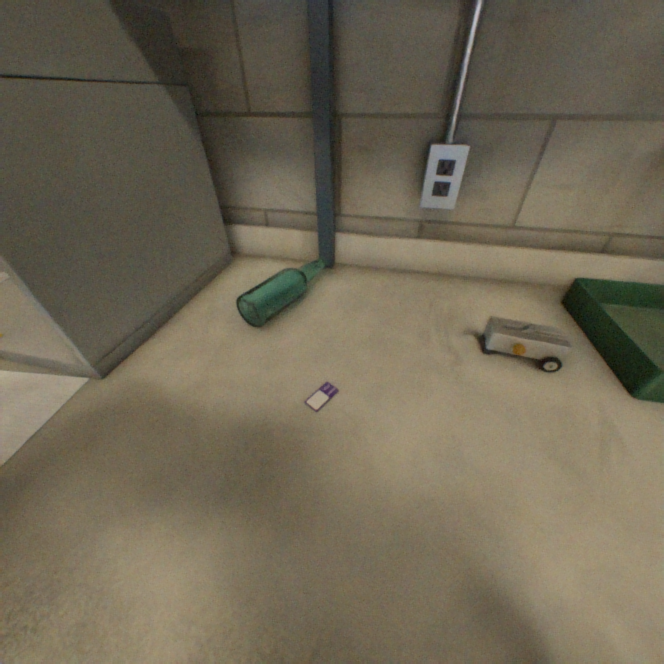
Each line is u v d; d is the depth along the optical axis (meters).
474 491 0.315
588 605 0.245
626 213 0.573
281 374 0.449
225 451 0.352
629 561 0.268
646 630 0.233
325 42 0.461
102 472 0.332
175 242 0.549
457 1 0.449
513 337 0.441
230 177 0.704
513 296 0.622
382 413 0.393
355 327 0.540
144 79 0.442
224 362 0.470
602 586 0.254
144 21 0.429
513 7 0.440
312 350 0.491
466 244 0.648
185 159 0.546
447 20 0.464
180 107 0.517
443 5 0.454
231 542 0.280
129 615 0.241
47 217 0.343
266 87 0.573
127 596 0.250
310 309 0.586
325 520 0.294
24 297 0.570
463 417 0.388
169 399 0.413
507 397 0.414
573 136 0.518
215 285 0.662
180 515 0.298
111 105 0.399
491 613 0.241
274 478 0.327
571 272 0.631
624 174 0.536
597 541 0.280
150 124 0.462
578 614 0.240
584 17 0.431
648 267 0.591
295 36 0.516
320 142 0.552
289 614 0.241
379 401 0.409
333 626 0.235
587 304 0.523
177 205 0.541
